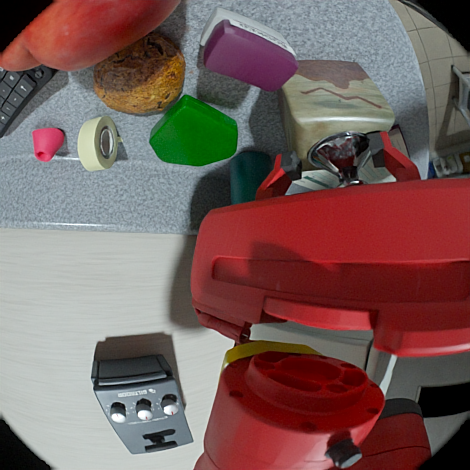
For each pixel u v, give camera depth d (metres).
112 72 0.066
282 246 0.091
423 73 0.374
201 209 0.282
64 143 0.140
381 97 0.073
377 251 0.060
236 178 0.237
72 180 0.171
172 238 0.270
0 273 0.096
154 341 0.225
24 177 0.122
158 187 0.245
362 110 0.077
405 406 0.055
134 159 0.220
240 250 0.109
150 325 0.228
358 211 0.070
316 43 0.073
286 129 0.137
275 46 0.051
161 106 0.119
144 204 0.231
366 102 0.076
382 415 0.061
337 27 0.052
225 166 0.275
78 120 0.118
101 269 0.202
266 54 0.052
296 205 0.094
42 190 0.143
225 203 0.310
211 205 0.293
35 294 0.134
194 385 0.242
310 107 0.086
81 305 0.176
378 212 0.063
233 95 0.136
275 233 0.097
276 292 0.084
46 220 0.146
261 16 0.056
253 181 0.225
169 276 0.258
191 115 0.135
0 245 0.101
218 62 0.056
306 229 0.085
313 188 0.351
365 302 0.056
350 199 0.074
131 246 0.232
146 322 0.225
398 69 0.065
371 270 0.061
